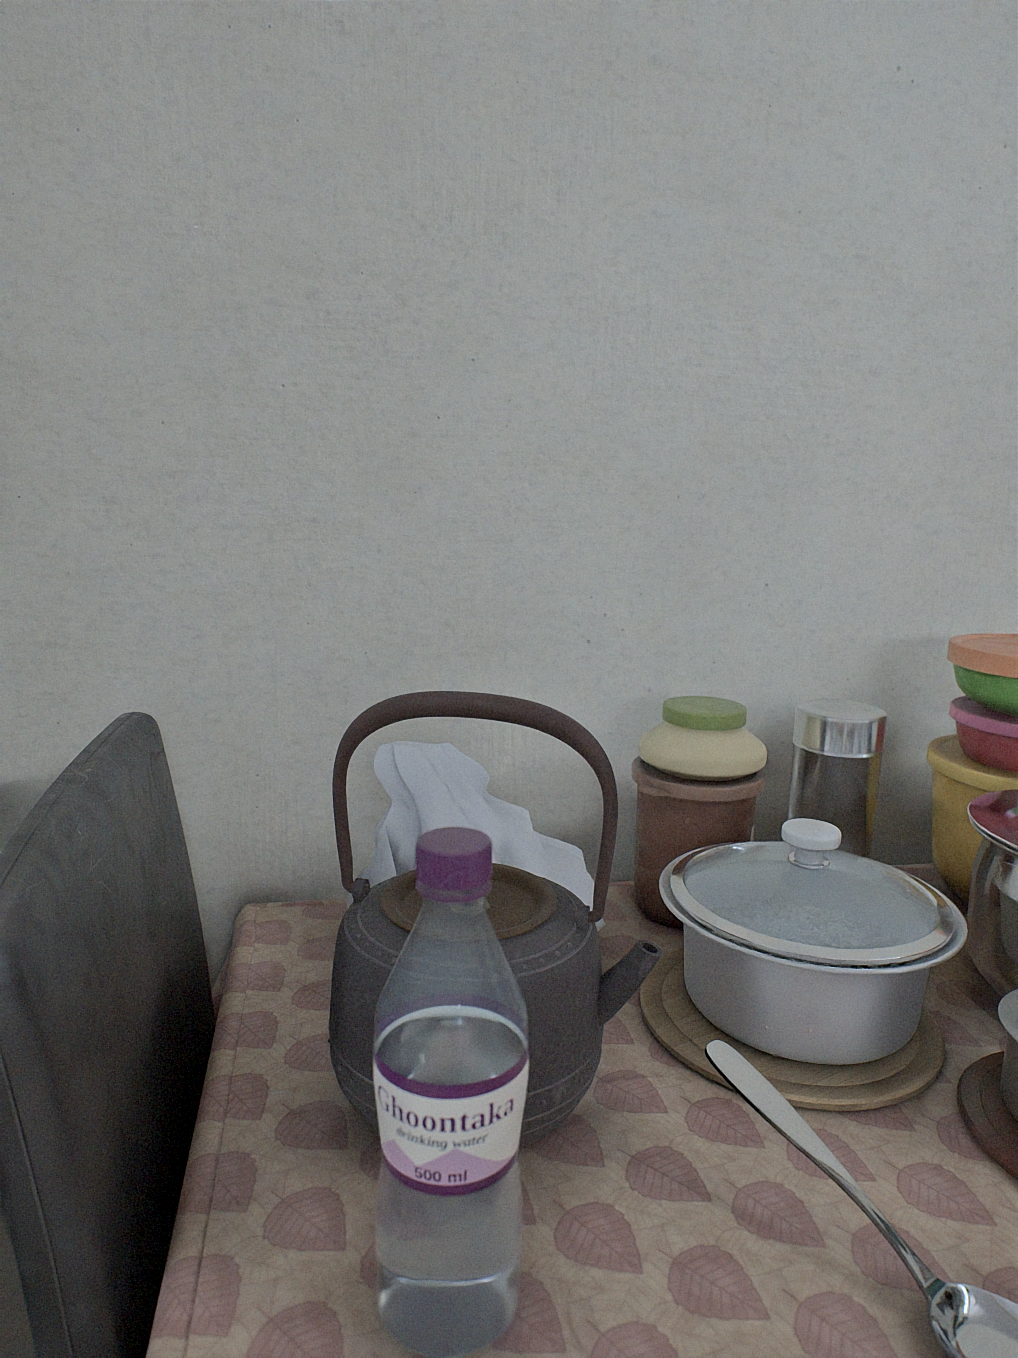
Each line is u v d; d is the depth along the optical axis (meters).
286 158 0.741
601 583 0.862
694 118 0.794
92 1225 0.412
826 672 0.925
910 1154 0.516
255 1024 0.622
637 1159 0.506
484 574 0.839
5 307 0.726
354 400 0.788
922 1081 0.568
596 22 0.765
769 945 0.555
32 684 0.785
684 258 0.816
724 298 0.830
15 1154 0.390
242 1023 0.623
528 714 0.491
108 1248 0.429
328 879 0.870
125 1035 0.512
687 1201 0.478
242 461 0.781
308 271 0.761
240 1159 0.500
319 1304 0.414
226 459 0.778
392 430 0.798
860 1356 0.397
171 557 0.785
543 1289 0.425
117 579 0.781
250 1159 0.500
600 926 0.704
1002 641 0.838
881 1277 0.436
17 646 0.777
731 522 0.874
